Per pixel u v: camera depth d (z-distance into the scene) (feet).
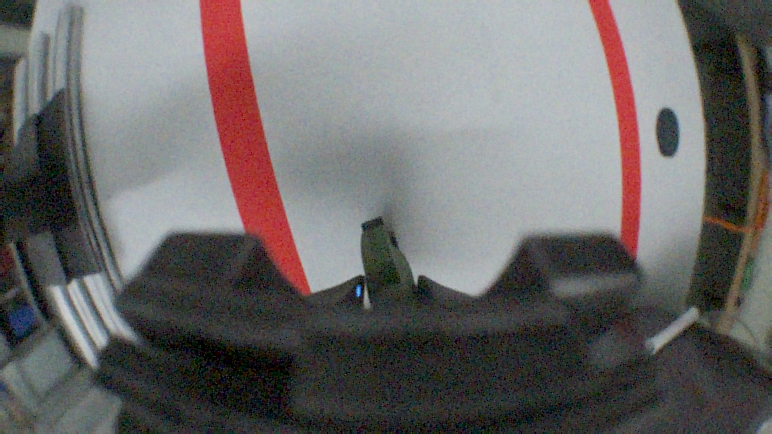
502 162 0.657
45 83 0.476
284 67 0.589
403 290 0.401
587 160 0.657
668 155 0.631
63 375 3.261
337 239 0.694
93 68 0.533
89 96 0.557
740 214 1.150
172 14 0.524
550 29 0.565
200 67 0.575
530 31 0.570
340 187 0.663
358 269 0.715
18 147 0.426
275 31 0.564
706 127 1.500
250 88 0.597
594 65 0.586
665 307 0.835
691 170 0.667
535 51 0.584
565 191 0.678
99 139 0.597
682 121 0.617
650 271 0.769
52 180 0.503
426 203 0.678
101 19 0.486
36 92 0.433
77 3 0.437
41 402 2.140
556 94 0.612
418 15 0.564
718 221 1.116
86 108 0.566
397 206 0.678
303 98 0.610
